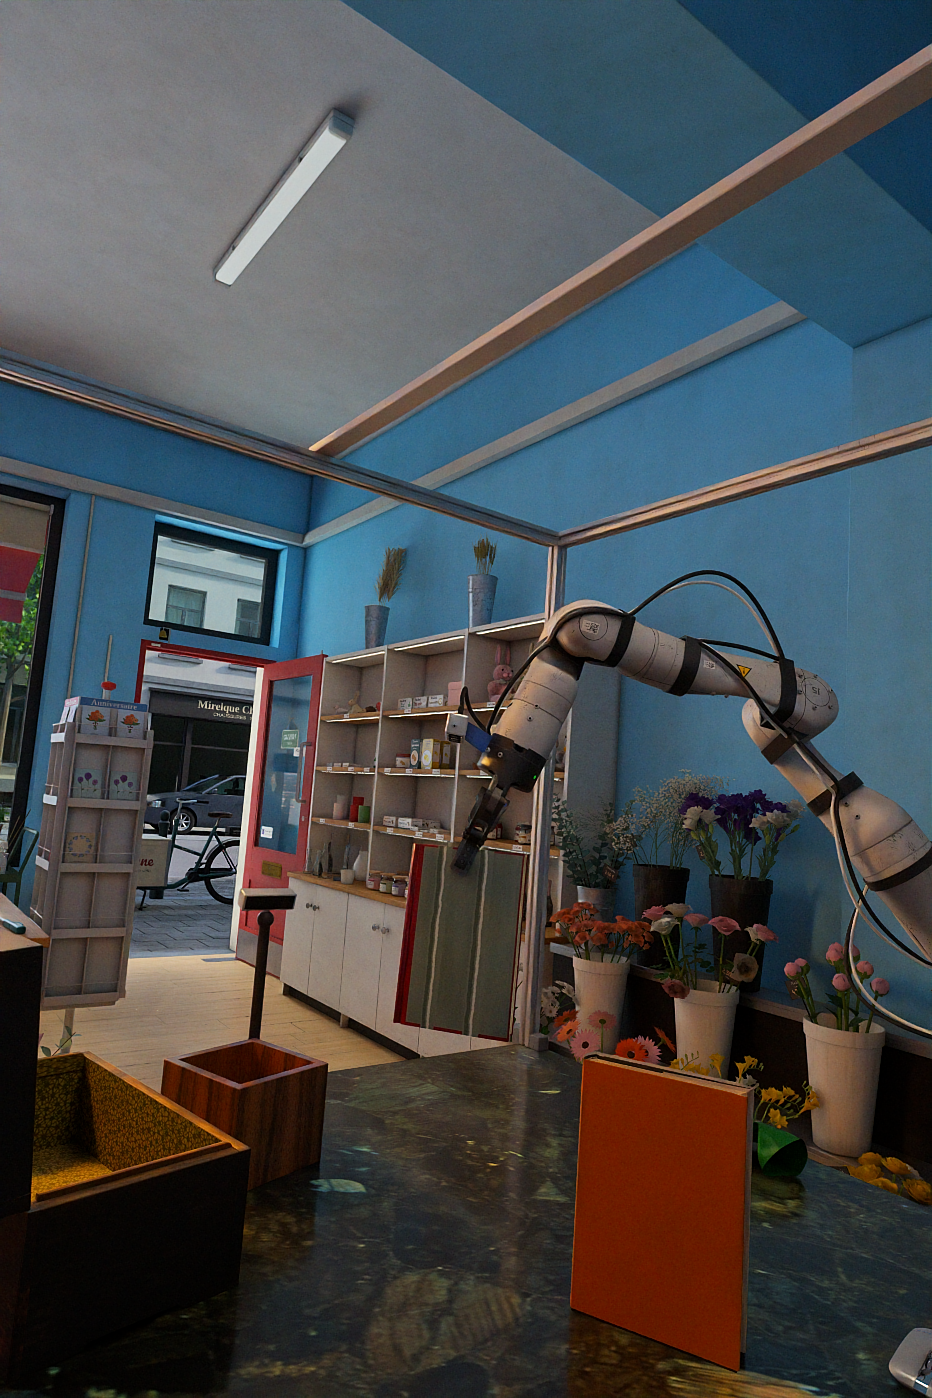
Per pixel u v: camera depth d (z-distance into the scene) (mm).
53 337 4793
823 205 2153
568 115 1929
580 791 3485
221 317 4463
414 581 5178
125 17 2736
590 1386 719
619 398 3827
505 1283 864
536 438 4307
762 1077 2498
